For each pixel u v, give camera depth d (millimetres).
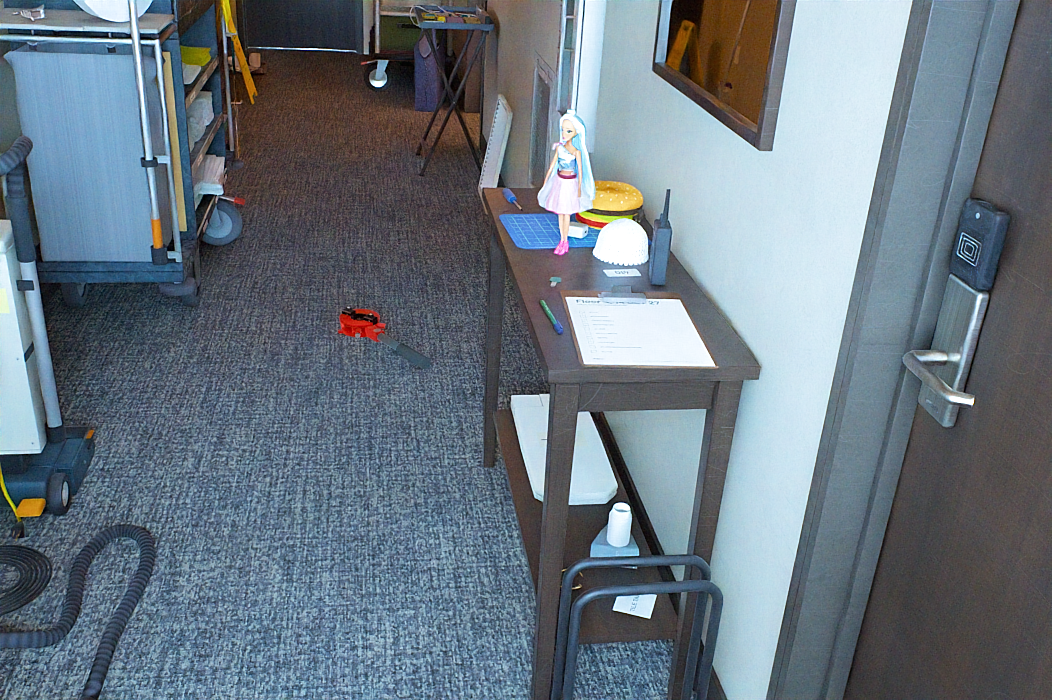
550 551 1811
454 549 2459
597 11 2814
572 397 1674
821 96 1491
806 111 1542
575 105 2926
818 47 1498
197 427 2904
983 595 1263
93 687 1952
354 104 6755
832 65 1454
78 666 2042
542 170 3970
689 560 1774
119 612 2145
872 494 1472
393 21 6889
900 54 1269
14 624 2139
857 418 1417
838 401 1425
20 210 2220
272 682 2033
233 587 2286
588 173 2025
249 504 2578
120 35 3141
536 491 2337
